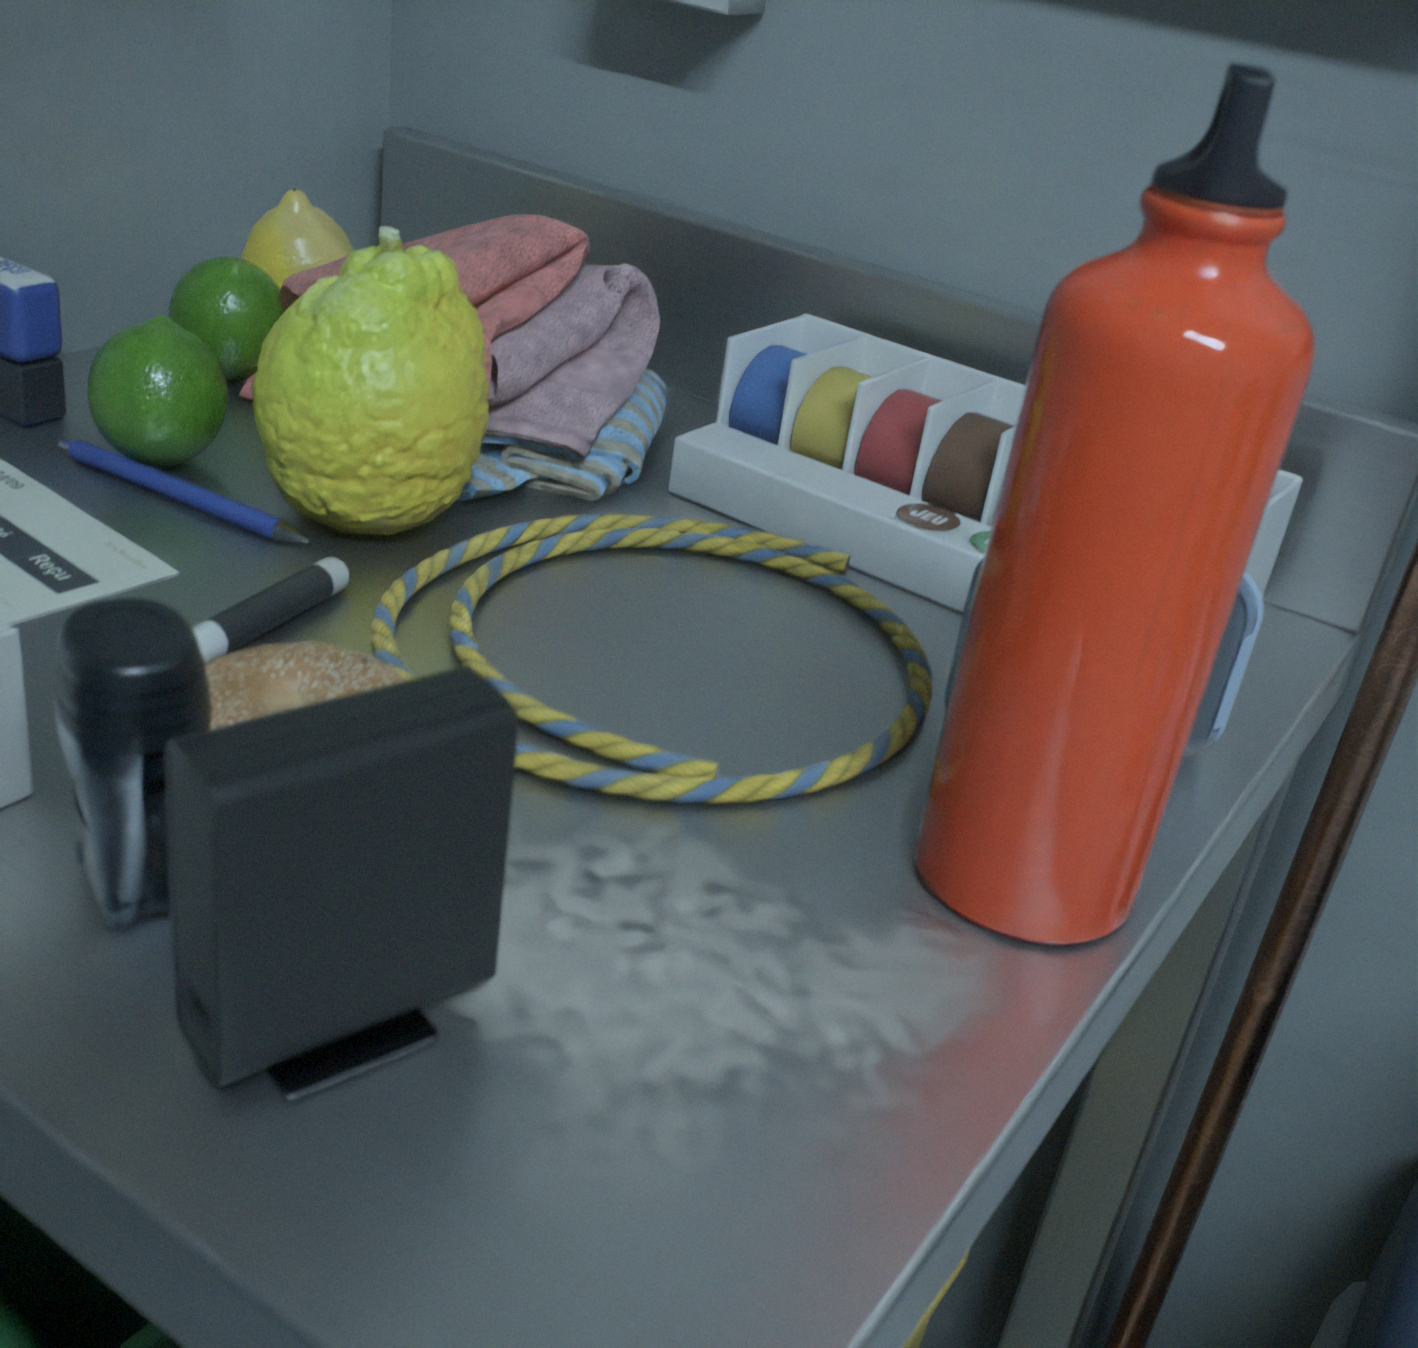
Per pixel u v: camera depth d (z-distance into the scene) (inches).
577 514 29.13
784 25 32.38
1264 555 27.28
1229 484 16.52
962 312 31.23
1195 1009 31.30
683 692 23.85
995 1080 17.26
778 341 31.72
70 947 17.15
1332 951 32.50
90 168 32.67
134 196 33.83
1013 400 30.08
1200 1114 33.29
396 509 25.96
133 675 15.90
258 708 20.22
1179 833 22.22
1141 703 17.74
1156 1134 34.28
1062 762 18.16
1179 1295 37.77
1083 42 29.13
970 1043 17.74
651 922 18.88
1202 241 16.02
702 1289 14.32
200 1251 13.99
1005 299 31.69
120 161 33.21
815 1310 14.28
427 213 38.23
